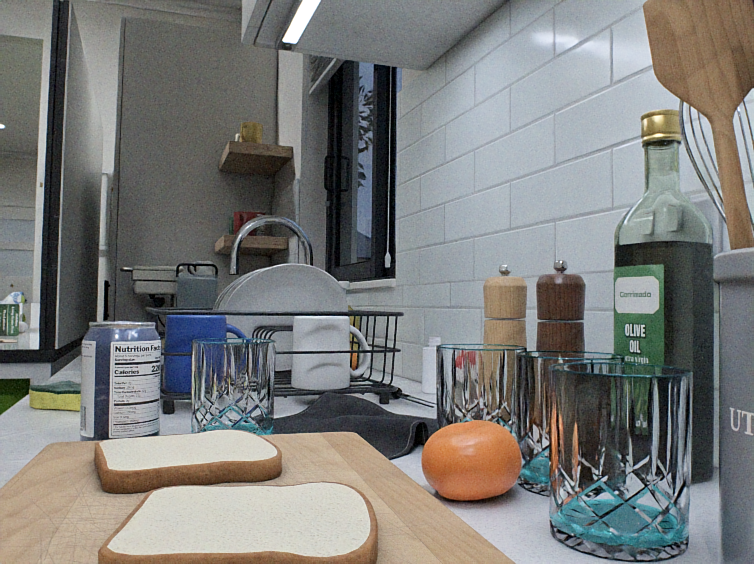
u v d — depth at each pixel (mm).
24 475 395
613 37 656
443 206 1036
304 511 299
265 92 2528
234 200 2473
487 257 896
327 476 409
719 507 318
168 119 2399
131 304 2332
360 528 277
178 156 2407
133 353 529
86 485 378
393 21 927
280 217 1617
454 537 303
